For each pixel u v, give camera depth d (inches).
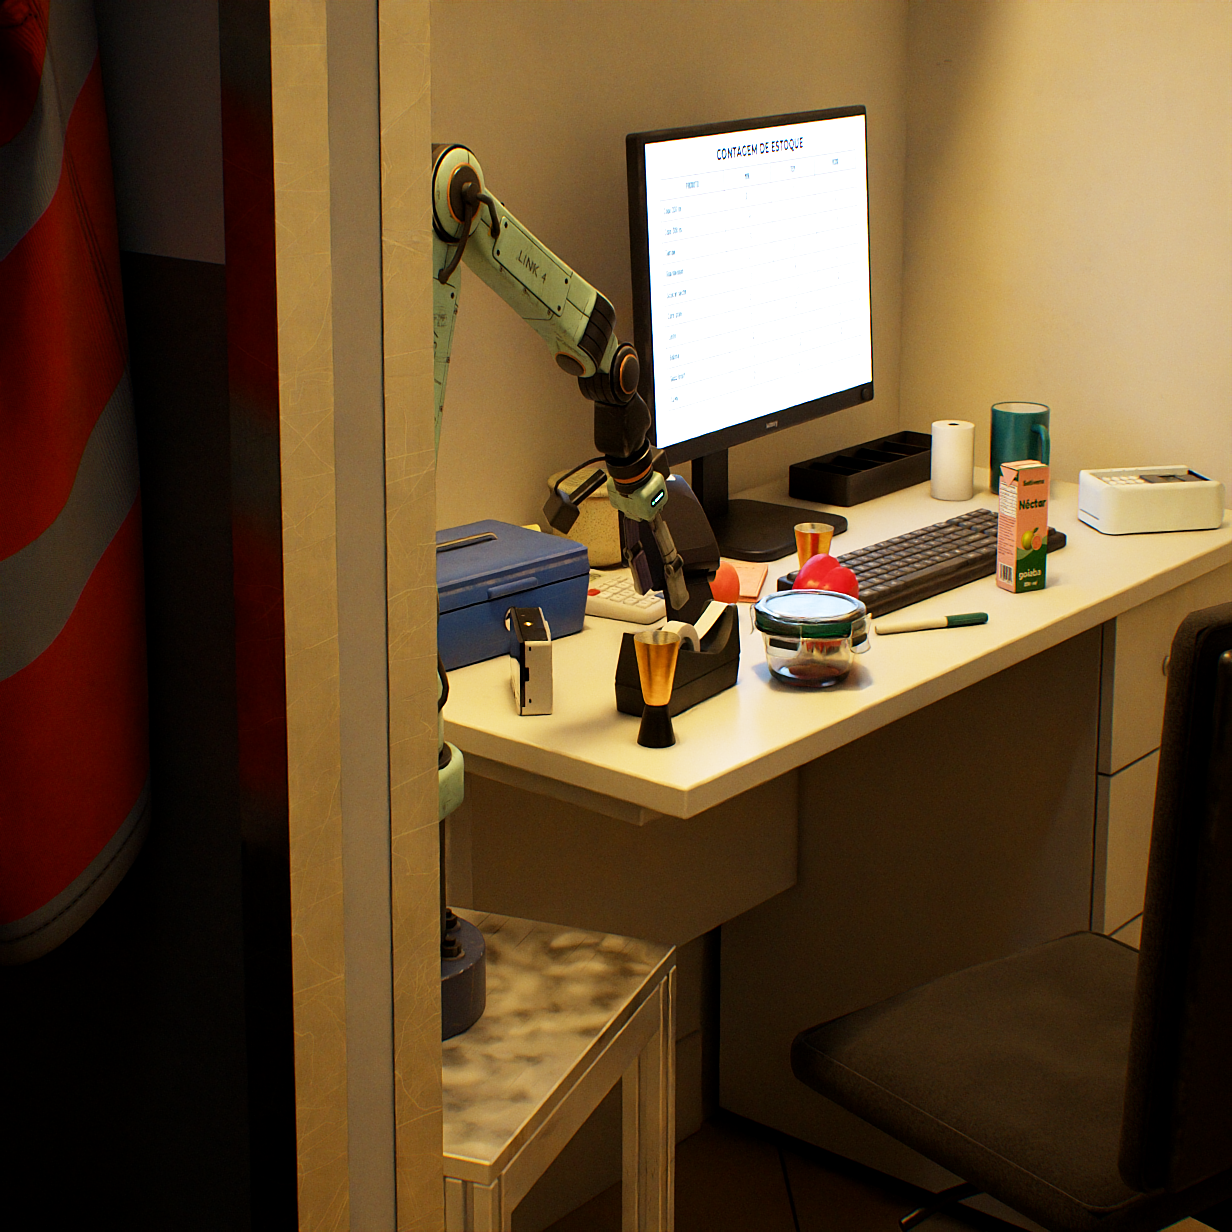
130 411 52.09
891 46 134.61
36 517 48.78
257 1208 54.32
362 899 53.91
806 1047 93.84
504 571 98.28
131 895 55.93
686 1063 129.58
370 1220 55.40
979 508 124.01
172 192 51.46
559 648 100.09
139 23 51.41
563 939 86.98
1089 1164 84.16
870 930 122.44
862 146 122.80
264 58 48.88
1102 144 128.78
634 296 107.74
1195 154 125.33
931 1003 95.54
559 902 109.51
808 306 119.14
